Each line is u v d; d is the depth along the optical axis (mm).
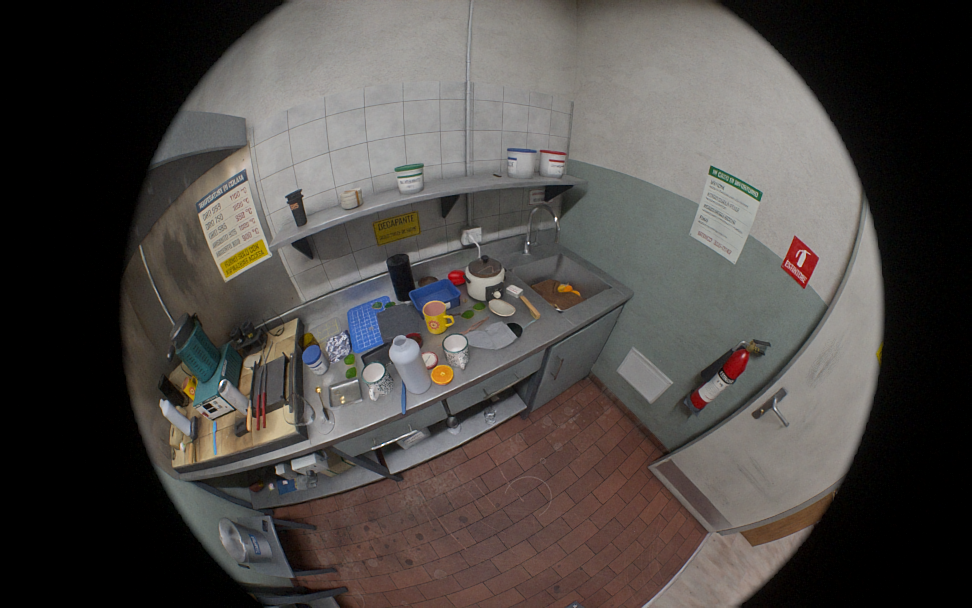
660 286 1009
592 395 1628
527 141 977
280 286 725
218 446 285
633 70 549
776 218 388
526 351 839
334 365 735
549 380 1206
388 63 444
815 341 251
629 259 1120
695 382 944
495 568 735
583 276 1311
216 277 465
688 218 754
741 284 626
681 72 383
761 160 339
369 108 542
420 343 820
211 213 332
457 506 1032
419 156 783
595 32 504
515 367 863
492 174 997
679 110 523
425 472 1176
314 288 841
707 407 886
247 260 558
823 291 247
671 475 970
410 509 979
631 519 904
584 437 1382
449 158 856
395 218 897
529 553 812
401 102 590
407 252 1031
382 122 609
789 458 278
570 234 1420
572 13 452
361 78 438
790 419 330
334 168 619
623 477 1139
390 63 448
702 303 826
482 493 1106
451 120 742
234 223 442
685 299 904
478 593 589
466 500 1066
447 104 684
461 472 1200
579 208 1272
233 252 492
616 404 1545
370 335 855
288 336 733
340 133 545
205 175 223
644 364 1227
